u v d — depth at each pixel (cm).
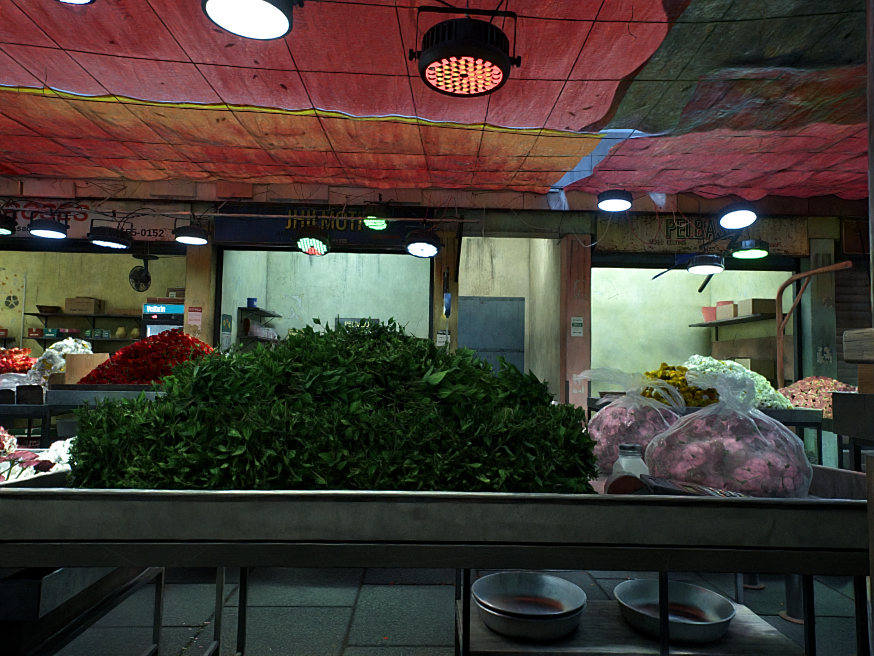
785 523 73.4
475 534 72.3
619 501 73.3
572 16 257.4
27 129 402.1
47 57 300.9
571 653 184.6
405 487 76.1
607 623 205.9
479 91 193.3
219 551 71.6
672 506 73.3
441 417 77.6
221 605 185.5
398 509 72.4
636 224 553.0
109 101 347.8
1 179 509.5
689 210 522.8
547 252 638.3
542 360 653.5
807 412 387.0
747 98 321.4
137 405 88.0
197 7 257.5
